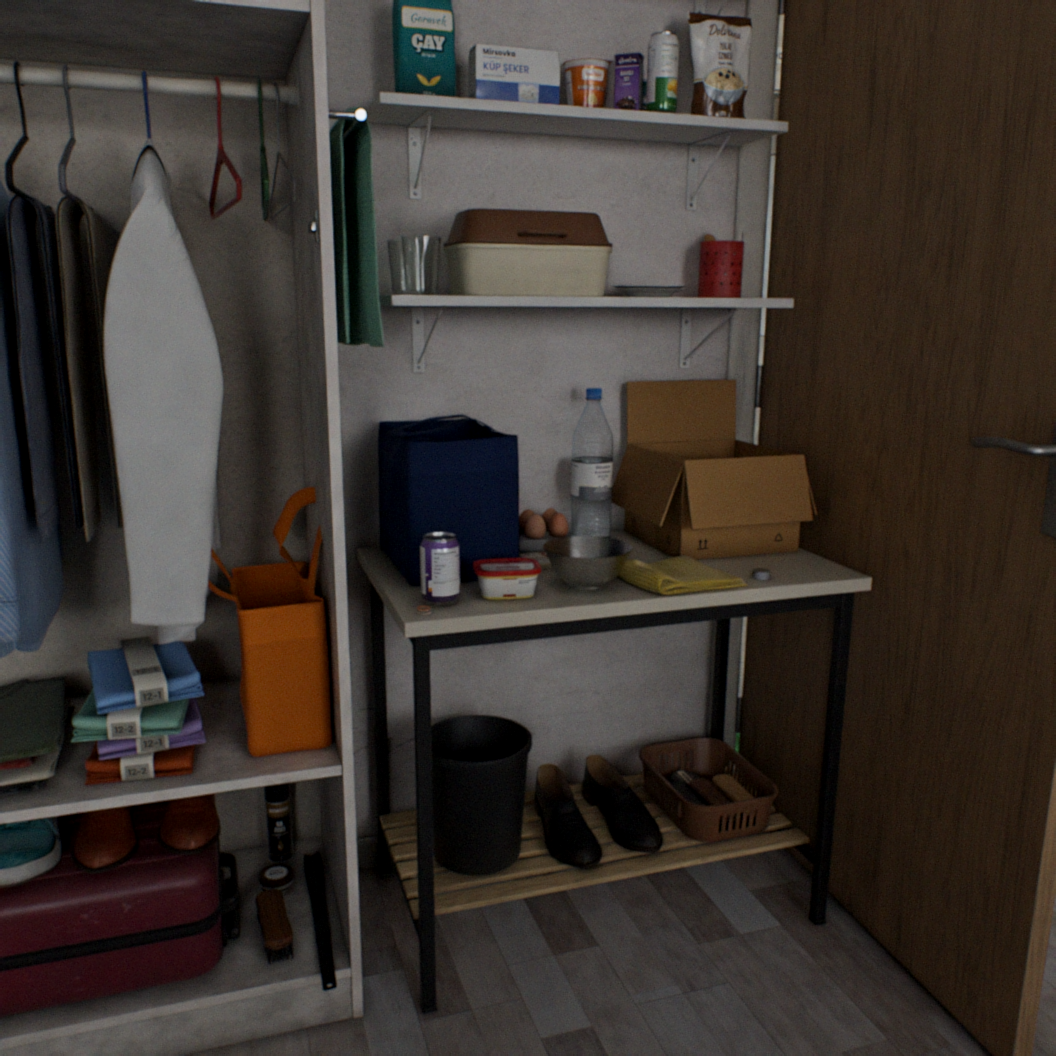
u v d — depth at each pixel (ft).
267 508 6.196
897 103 5.550
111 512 5.904
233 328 5.891
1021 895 4.989
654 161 6.578
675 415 6.931
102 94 5.402
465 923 6.407
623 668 7.389
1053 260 4.555
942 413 5.343
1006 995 5.135
